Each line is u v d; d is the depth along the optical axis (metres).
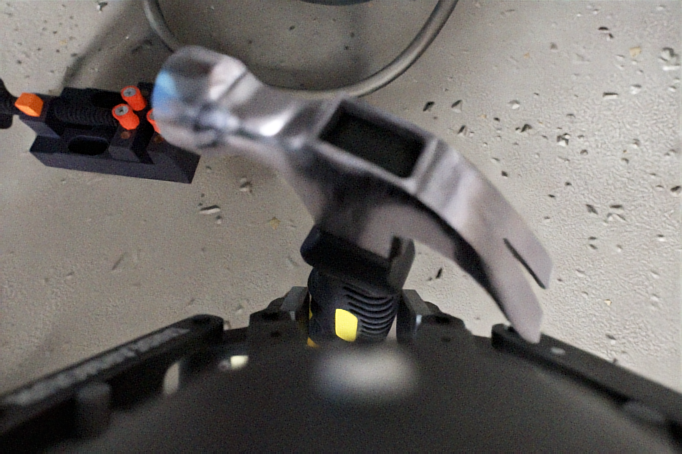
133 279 0.272
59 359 0.253
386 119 0.088
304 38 0.356
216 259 0.276
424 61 0.342
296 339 0.091
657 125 0.309
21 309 0.266
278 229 0.283
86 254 0.280
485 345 0.118
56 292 0.270
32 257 0.280
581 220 0.280
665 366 0.244
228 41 0.356
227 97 0.091
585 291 0.261
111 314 0.263
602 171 0.295
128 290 0.269
